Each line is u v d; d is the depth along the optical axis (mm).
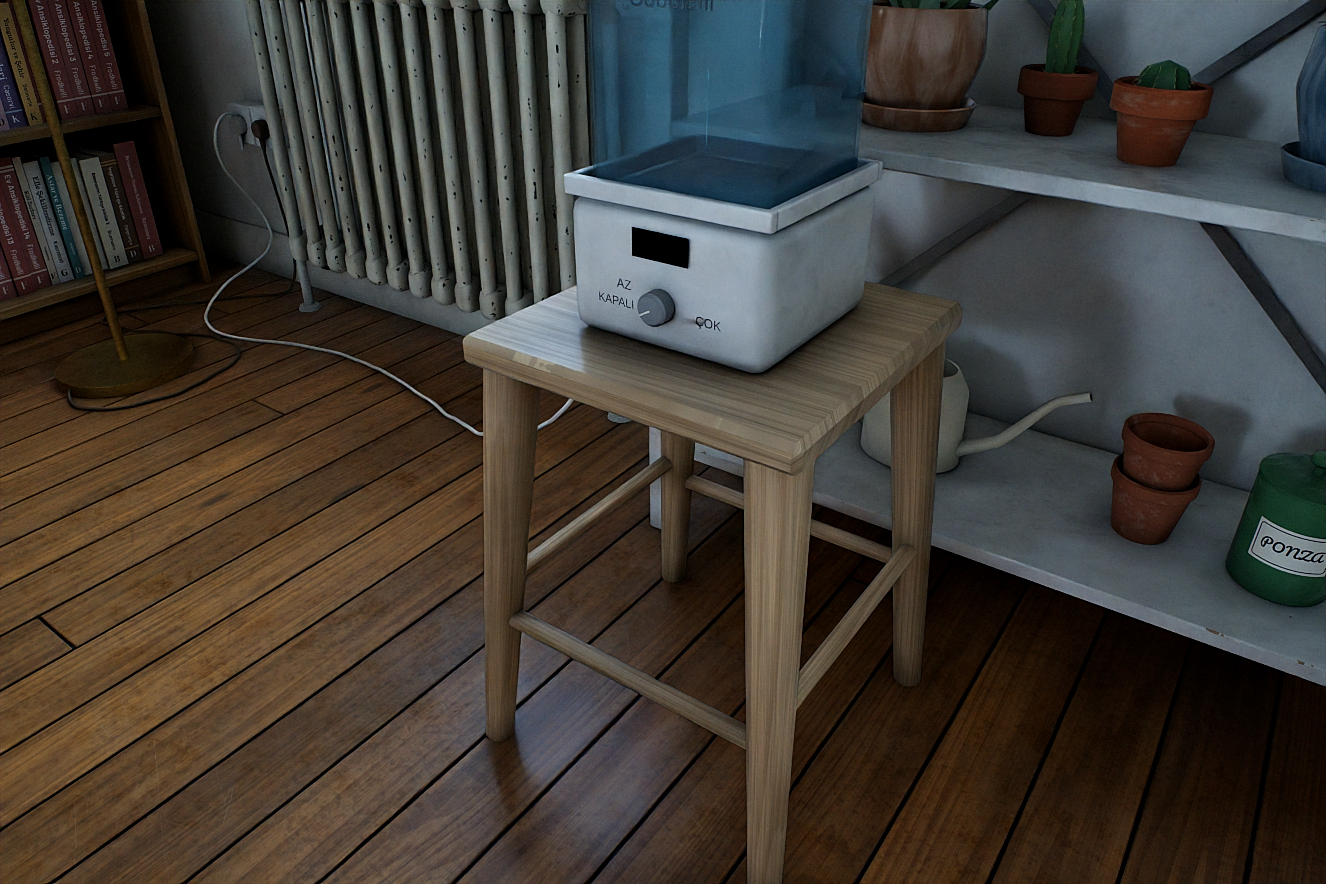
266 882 809
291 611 1128
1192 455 921
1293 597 896
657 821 869
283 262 2124
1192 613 897
